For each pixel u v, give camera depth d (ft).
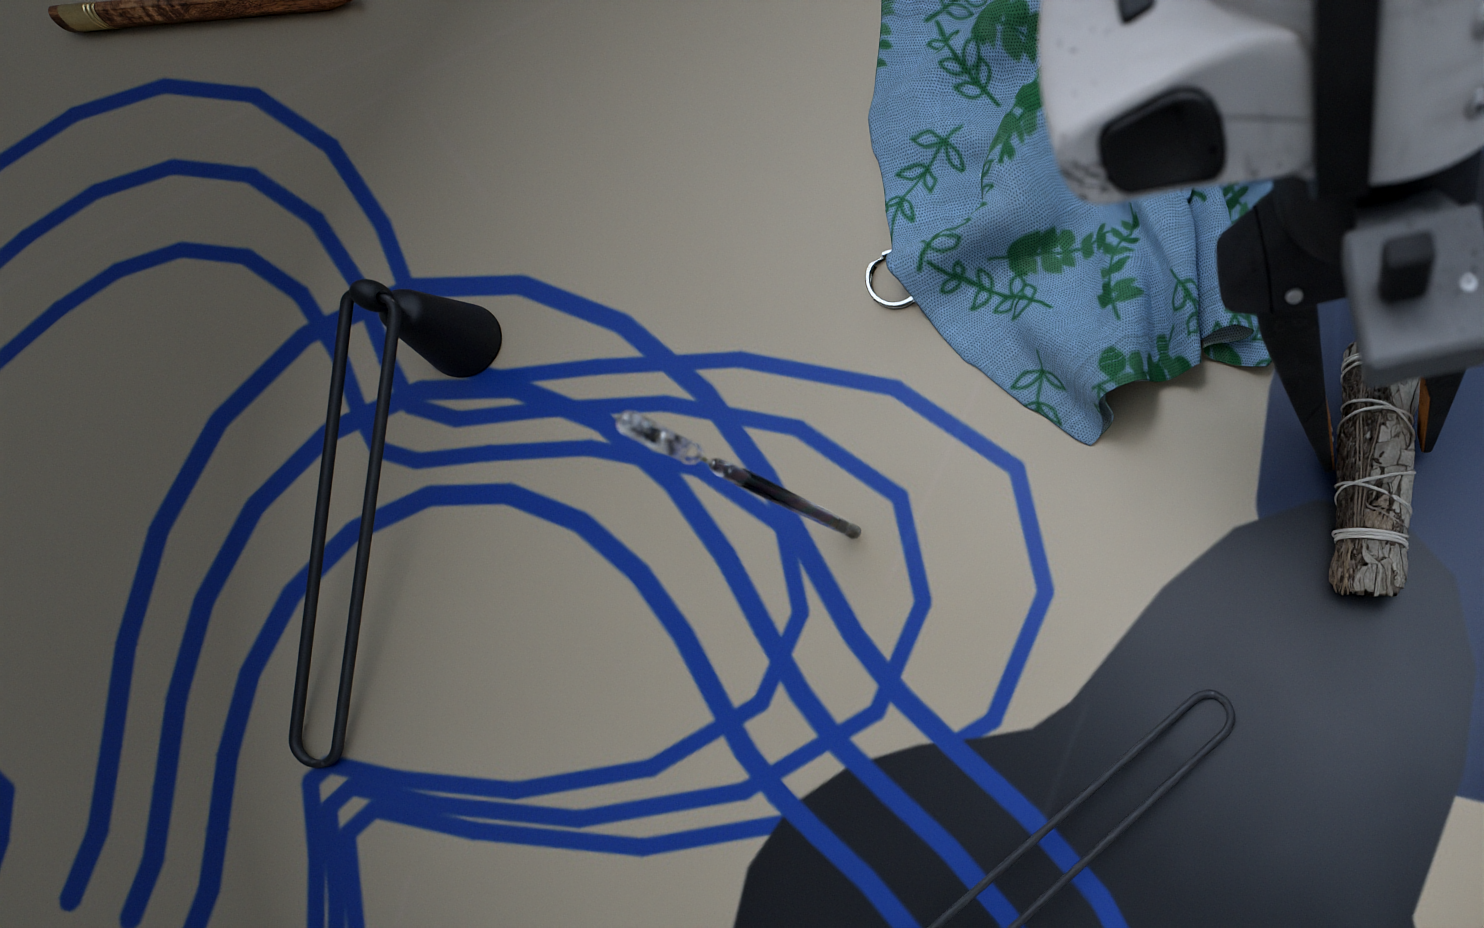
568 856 1.233
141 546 1.284
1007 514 1.286
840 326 1.319
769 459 1.296
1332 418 1.301
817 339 1.317
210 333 1.320
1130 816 1.185
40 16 1.379
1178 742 1.248
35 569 1.281
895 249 1.301
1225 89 0.596
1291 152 0.635
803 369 1.311
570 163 1.349
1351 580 1.184
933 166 1.332
